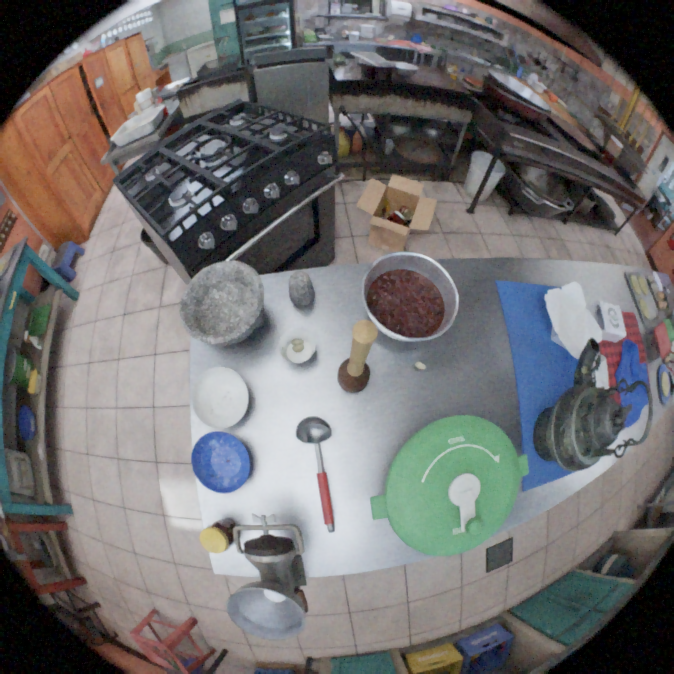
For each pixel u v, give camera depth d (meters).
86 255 1.927
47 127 0.815
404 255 0.666
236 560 0.498
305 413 0.627
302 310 0.711
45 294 1.526
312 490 0.567
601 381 0.614
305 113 1.536
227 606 0.268
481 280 0.749
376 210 1.683
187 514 1.277
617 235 2.155
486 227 1.976
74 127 1.225
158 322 1.681
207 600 1.063
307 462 0.589
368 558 0.508
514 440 0.596
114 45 0.949
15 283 0.948
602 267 0.803
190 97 1.183
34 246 1.518
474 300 0.726
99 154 1.826
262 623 0.286
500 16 1.204
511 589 1.048
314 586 1.152
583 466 0.411
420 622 1.024
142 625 0.686
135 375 1.554
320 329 0.694
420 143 2.103
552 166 1.377
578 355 0.602
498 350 0.677
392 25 1.905
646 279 0.814
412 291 0.684
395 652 0.884
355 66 1.423
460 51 2.144
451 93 1.350
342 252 1.852
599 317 0.710
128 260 1.871
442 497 0.415
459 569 1.162
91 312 1.714
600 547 1.003
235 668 0.790
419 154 2.028
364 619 1.056
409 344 0.683
